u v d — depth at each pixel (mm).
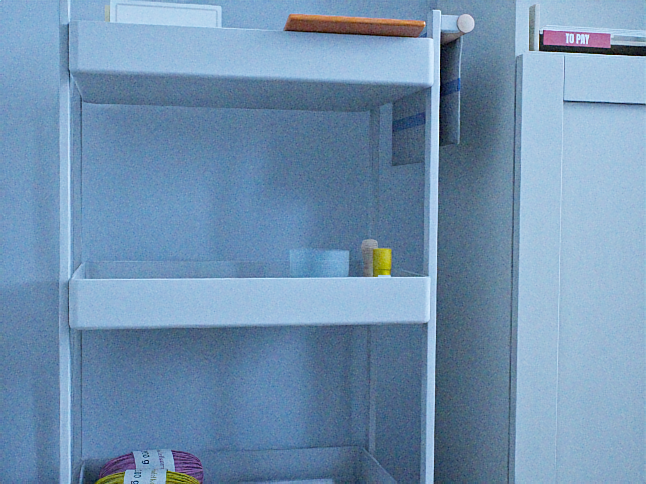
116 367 1447
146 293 1071
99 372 1442
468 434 1368
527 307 1204
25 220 1408
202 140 1460
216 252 1473
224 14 1459
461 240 1398
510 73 1220
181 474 1255
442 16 1155
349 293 1122
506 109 1233
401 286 1136
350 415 1532
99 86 1168
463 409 1389
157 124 1444
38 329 1419
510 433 1224
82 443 1441
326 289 1116
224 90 1196
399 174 1532
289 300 1107
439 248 1497
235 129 1471
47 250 1417
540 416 1215
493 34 1277
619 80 1219
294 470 1463
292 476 1463
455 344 1423
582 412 1237
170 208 1454
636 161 1238
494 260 1272
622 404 1249
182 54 1068
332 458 1475
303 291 1110
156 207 1450
